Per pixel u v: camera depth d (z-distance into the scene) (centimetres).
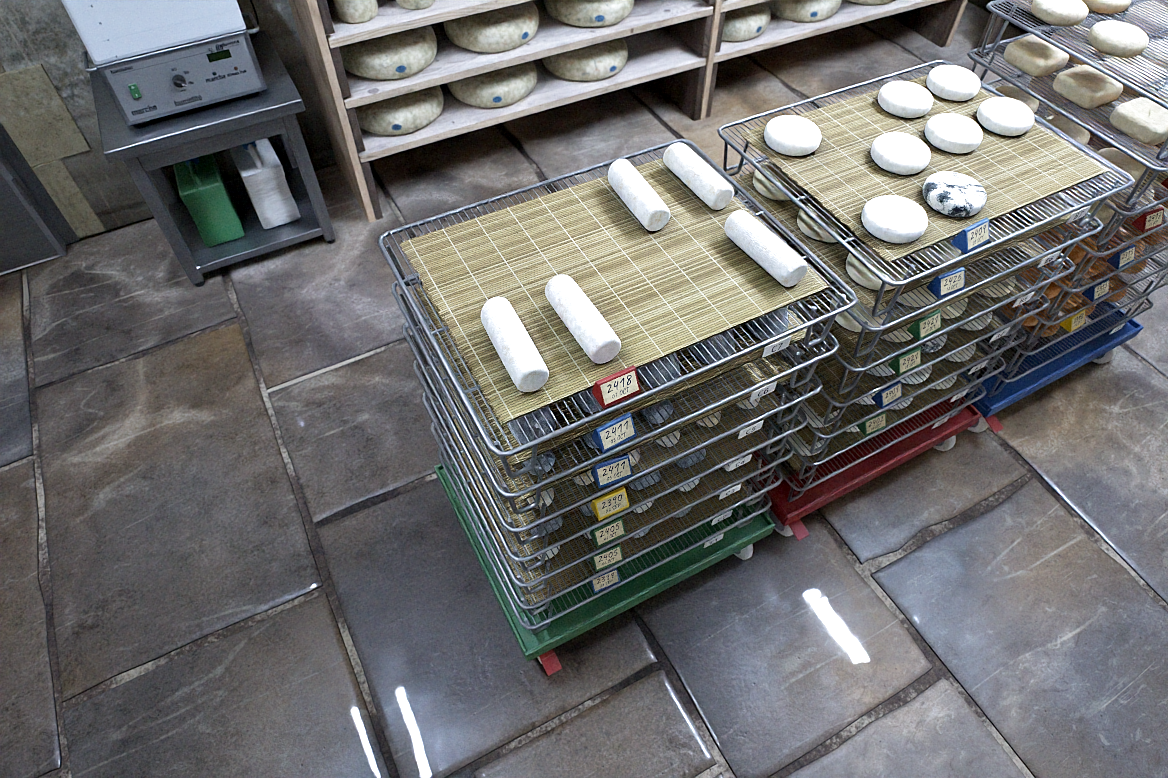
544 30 256.2
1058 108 147.6
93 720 158.9
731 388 128.8
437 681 165.0
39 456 202.4
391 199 273.1
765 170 145.2
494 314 103.2
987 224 119.6
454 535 187.5
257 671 166.0
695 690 164.1
